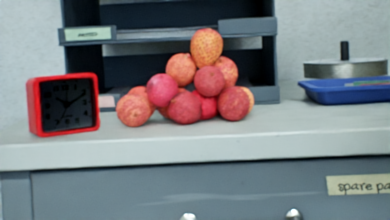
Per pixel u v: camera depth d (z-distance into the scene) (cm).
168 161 75.7
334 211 77.5
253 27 97.7
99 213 78.3
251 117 87.0
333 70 114.1
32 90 78.9
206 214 78.0
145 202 78.1
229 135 75.3
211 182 77.6
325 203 77.5
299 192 77.5
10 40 137.3
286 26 135.4
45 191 78.3
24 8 136.6
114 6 130.9
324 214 77.6
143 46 136.6
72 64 105.1
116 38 98.5
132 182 77.9
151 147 75.6
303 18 135.2
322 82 103.6
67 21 103.1
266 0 111.6
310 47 135.7
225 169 77.4
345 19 135.0
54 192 78.3
